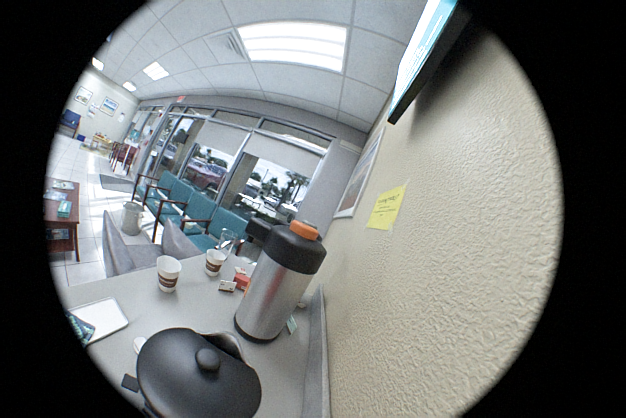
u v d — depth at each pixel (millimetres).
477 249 88
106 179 1291
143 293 203
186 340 78
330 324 378
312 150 1954
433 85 256
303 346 354
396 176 446
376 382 97
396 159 497
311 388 169
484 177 96
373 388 90
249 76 1526
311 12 456
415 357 84
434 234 183
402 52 540
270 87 1702
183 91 2161
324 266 972
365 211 659
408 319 143
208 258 489
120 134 2675
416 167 320
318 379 182
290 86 1575
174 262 332
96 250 449
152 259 694
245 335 295
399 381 72
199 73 1494
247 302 316
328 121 1984
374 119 1554
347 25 509
